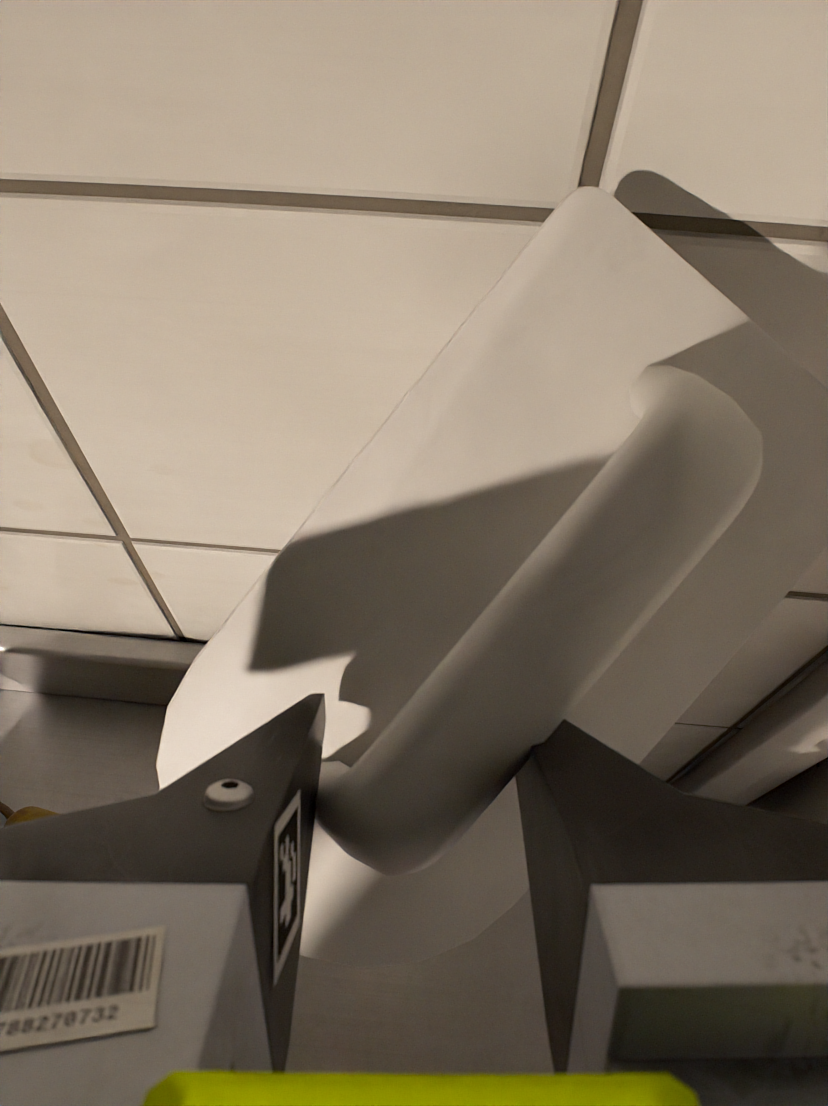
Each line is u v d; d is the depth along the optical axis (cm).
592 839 8.1
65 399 22.1
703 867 7.7
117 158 15.4
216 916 6.9
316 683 14.1
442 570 13.8
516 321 13.3
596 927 7.0
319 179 15.4
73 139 15.1
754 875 7.6
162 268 17.7
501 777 10.8
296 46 13.2
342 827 11.2
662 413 10.5
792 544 13.9
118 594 33.1
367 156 14.9
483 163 14.8
